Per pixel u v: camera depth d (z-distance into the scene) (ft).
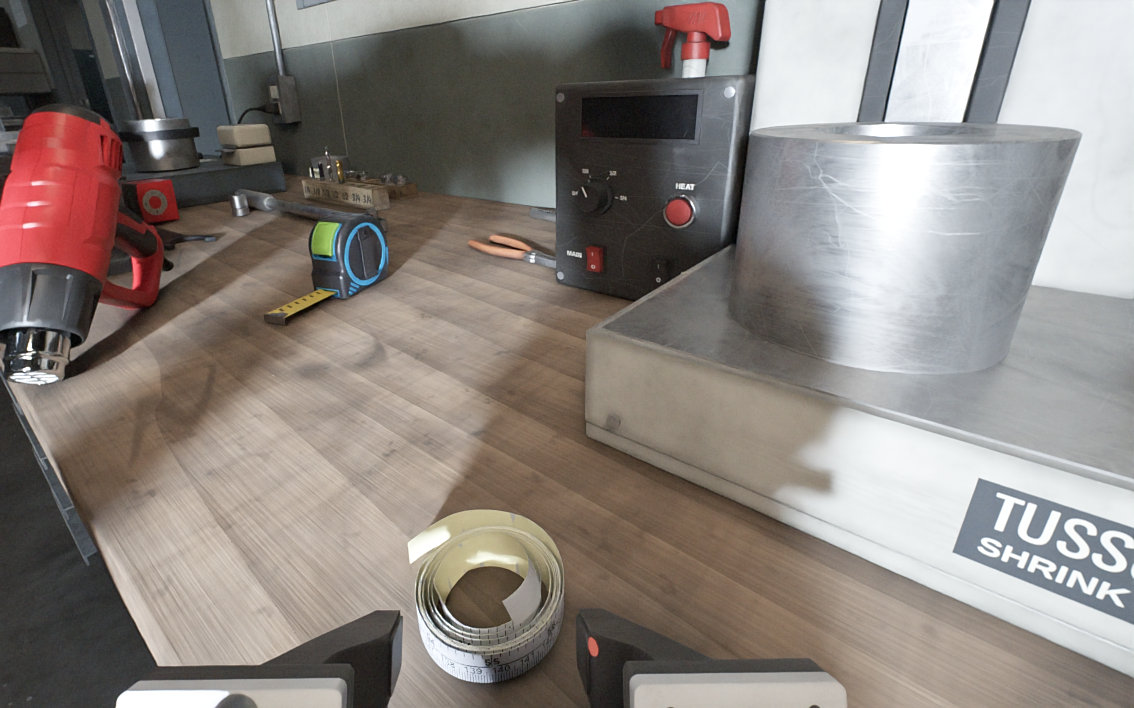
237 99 5.399
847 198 0.739
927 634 0.654
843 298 0.779
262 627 0.696
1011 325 0.776
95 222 1.410
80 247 1.358
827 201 0.758
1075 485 0.578
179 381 1.327
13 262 1.275
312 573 0.773
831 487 0.756
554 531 0.829
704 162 1.417
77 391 1.300
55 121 1.433
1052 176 0.685
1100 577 0.587
